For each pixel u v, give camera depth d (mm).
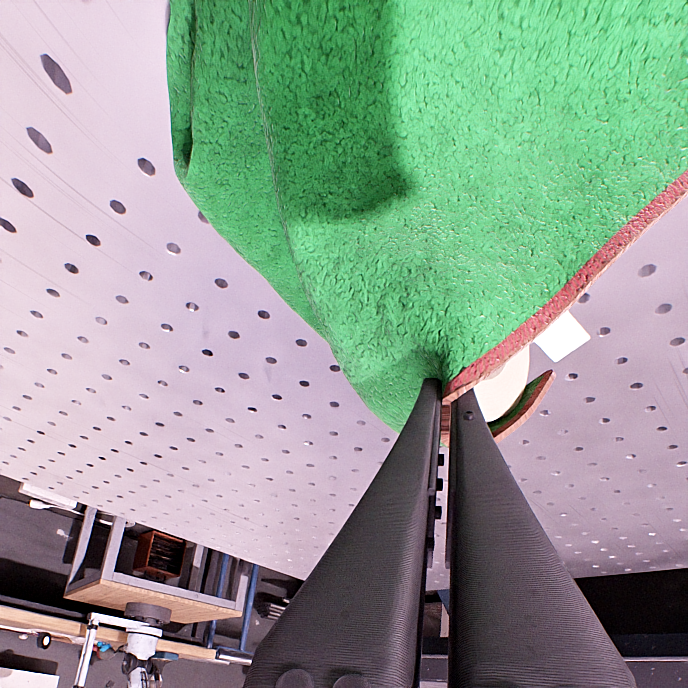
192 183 172
